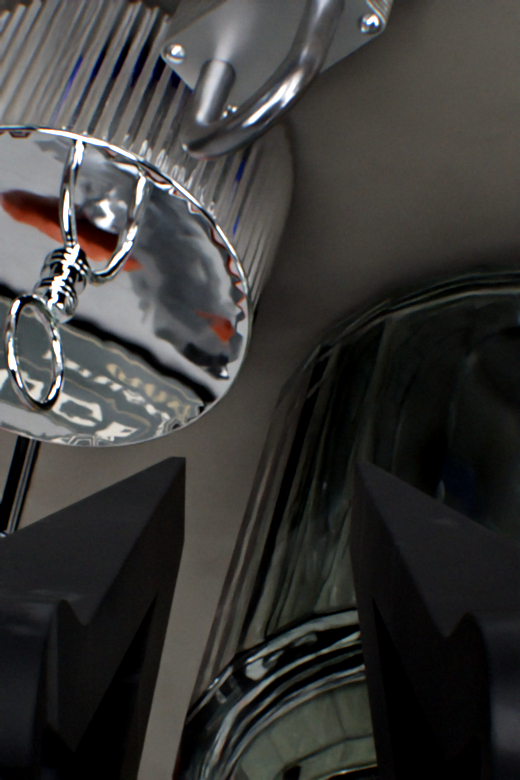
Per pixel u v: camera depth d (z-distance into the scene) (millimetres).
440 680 185
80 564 201
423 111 468
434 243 490
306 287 506
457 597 194
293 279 505
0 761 166
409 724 213
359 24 413
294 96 394
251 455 545
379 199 485
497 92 461
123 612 203
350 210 489
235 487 553
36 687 166
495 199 479
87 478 562
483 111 465
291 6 414
